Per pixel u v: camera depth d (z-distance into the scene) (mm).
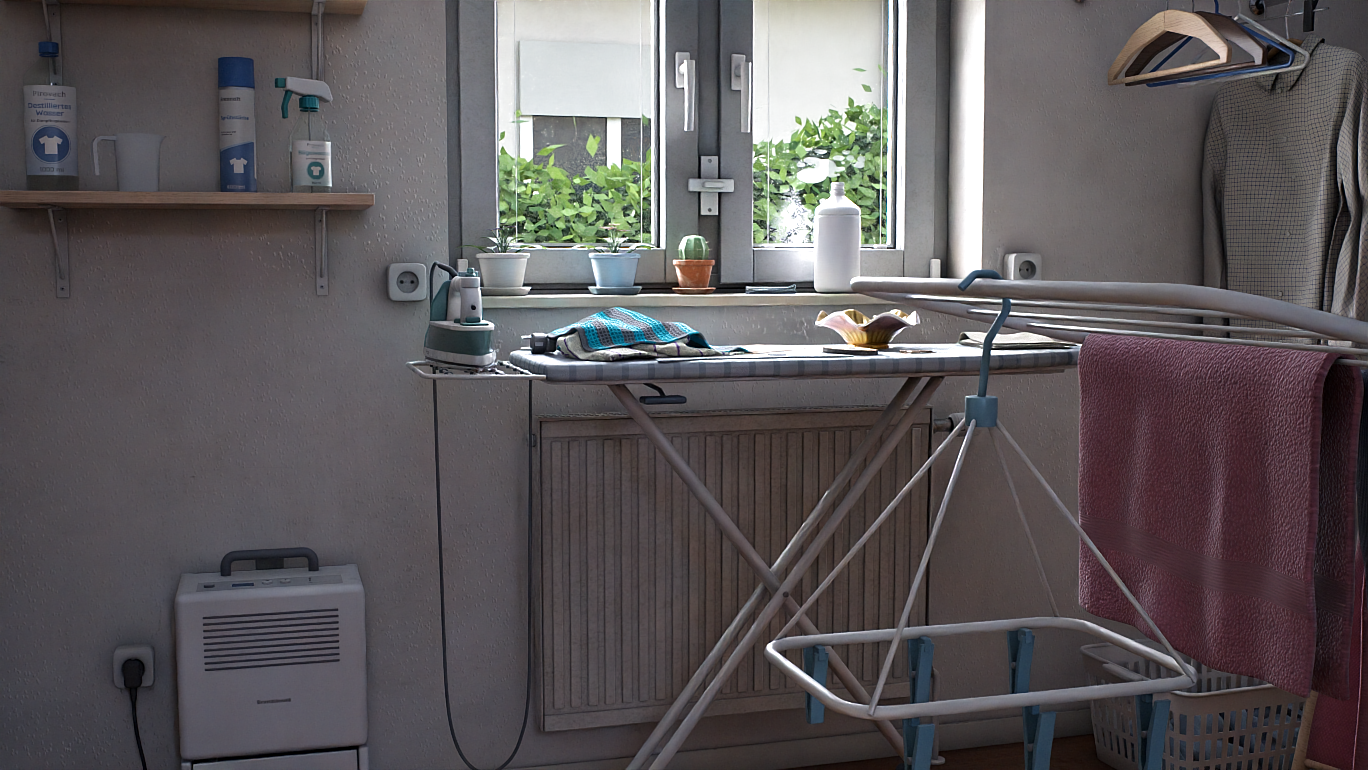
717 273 2917
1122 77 2976
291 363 2544
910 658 1064
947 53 3019
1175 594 1112
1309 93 2721
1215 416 1061
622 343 2285
